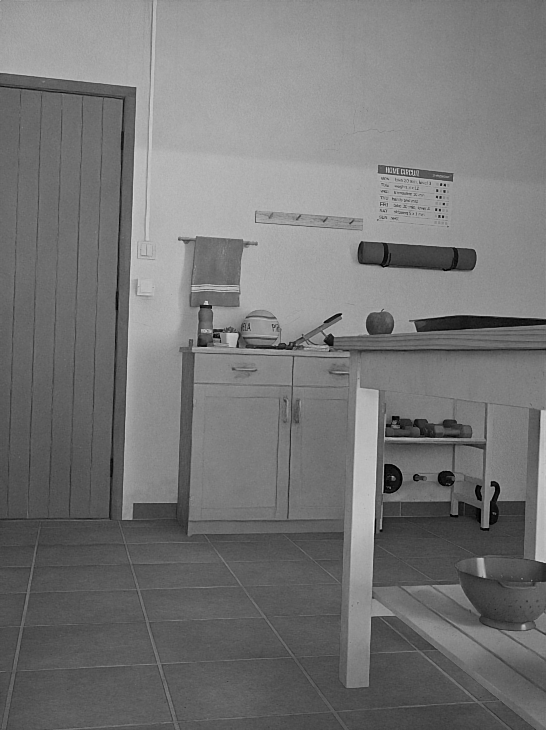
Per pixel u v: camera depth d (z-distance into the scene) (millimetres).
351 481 2109
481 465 4580
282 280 4313
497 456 4601
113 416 4126
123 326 4118
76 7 4063
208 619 2619
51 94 4043
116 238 4121
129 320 4138
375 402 2108
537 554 2217
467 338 1452
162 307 4174
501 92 4581
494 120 4574
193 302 4139
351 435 2120
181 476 4081
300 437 3907
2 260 4001
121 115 4120
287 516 3910
